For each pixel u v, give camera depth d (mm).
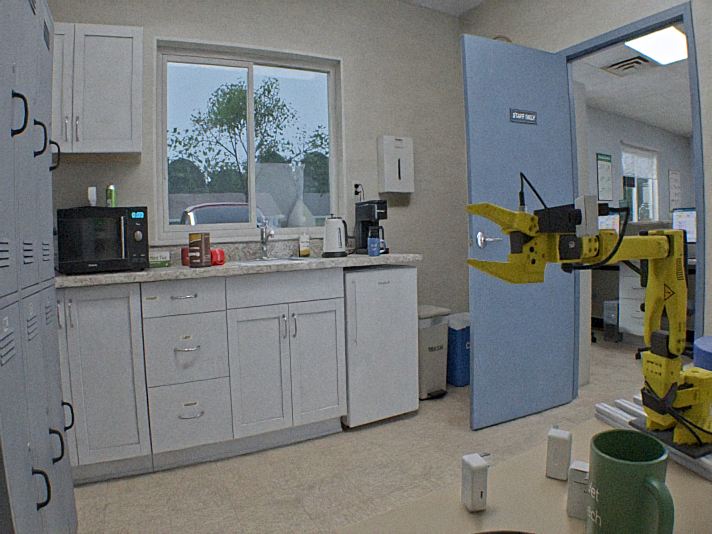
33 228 1304
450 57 3849
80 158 2421
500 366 2716
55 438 1434
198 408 2332
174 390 2273
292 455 2504
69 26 2216
